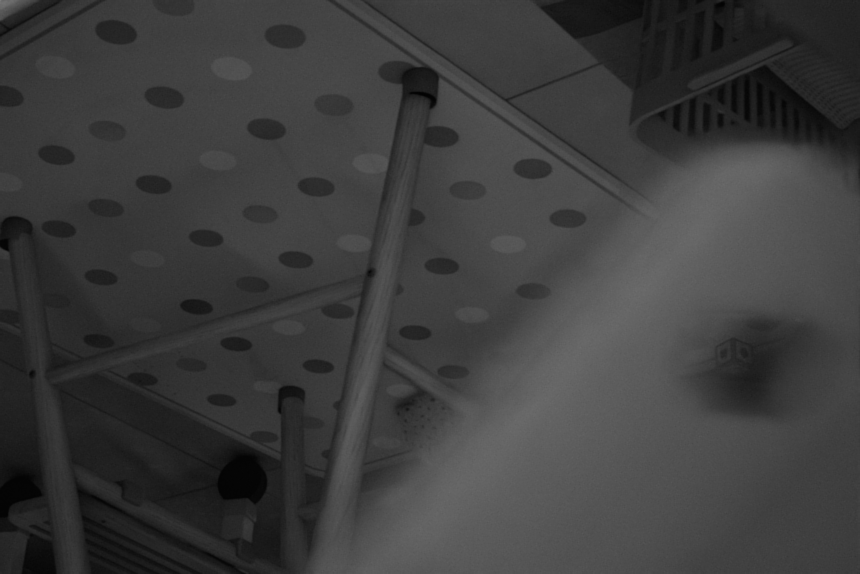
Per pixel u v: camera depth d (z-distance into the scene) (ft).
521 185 6.718
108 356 6.623
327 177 6.773
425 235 7.069
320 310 7.643
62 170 6.873
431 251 7.167
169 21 6.044
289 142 6.596
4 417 8.808
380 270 5.965
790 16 0.405
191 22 6.040
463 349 7.839
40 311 6.964
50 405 6.727
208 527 9.798
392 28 5.985
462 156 6.587
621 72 6.092
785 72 5.750
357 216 6.989
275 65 6.206
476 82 6.202
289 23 6.004
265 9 5.951
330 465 5.815
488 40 6.012
